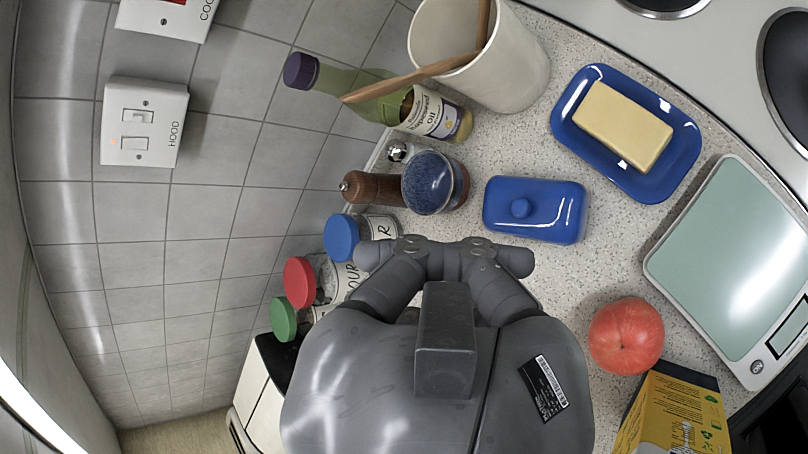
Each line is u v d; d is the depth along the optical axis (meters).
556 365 0.088
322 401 0.089
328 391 0.091
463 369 0.070
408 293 0.149
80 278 0.317
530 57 0.315
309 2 0.294
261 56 0.308
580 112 0.308
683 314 0.250
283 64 0.330
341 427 0.082
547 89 0.371
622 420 0.283
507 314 0.123
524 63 0.312
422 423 0.069
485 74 0.298
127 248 0.348
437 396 0.074
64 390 0.275
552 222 0.329
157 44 0.230
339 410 0.086
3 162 0.150
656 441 0.157
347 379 0.092
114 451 0.482
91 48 0.186
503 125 0.416
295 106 0.378
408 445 0.066
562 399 0.083
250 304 0.603
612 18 0.309
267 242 0.516
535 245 0.390
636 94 0.290
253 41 0.290
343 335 0.101
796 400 0.347
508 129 0.411
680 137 0.263
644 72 0.287
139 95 0.226
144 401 0.599
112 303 0.380
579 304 0.350
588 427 0.080
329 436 0.082
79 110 0.212
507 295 0.131
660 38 0.273
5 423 0.085
